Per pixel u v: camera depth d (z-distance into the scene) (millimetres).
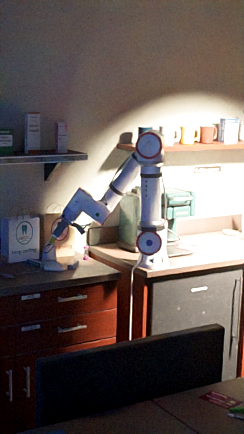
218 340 1828
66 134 3435
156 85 3811
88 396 1650
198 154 4041
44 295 3120
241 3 4001
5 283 3065
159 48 3778
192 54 3894
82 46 3545
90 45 3567
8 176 3470
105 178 3755
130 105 3751
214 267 3520
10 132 3276
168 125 3793
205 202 4132
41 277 3167
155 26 3741
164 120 3879
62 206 3654
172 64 3839
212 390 1706
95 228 3759
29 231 3414
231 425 1540
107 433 1492
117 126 3734
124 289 3515
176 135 3939
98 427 1516
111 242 3826
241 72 4091
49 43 3452
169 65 3830
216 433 1504
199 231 4124
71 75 3544
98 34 3579
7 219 3430
